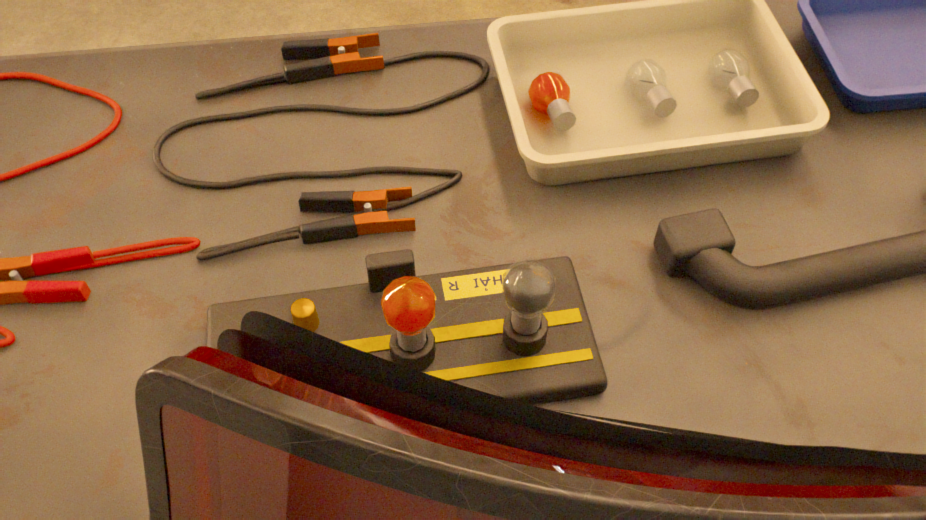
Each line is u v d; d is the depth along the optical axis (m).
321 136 0.558
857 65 0.585
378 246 0.506
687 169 0.538
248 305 0.468
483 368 0.443
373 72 0.592
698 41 0.601
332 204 0.514
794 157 0.543
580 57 0.593
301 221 0.517
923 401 0.444
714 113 0.560
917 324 0.471
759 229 0.510
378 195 0.514
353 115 0.569
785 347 0.463
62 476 0.425
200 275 0.495
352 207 0.516
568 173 0.518
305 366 0.296
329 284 0.490
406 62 0.598
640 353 0.462
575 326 0.458
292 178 0.536
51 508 0.416
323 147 0.552
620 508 0.247
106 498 0.419
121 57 0.604
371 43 0.603
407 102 0.575
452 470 0.250
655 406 0.444
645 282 0.489
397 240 0.508
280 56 0.603
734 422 0.438
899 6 0.611
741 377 0.453
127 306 0.483
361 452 0.256
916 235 0.480
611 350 0.463
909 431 0.434
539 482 0.249
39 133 0.562
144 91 0.584
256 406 0.265
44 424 0.442
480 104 0.573
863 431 0.435
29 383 0.456
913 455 0.315
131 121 0.568
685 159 0.525
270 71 0.594
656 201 0.523
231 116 0.565
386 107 0.573
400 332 0.426
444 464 0.251
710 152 0.523
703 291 0.485
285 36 0.615
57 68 0.598
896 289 0.484
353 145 0.553
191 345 0.468
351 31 0.618
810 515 0.252
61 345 0.469
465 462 0.253
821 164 0.539
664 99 0.540
